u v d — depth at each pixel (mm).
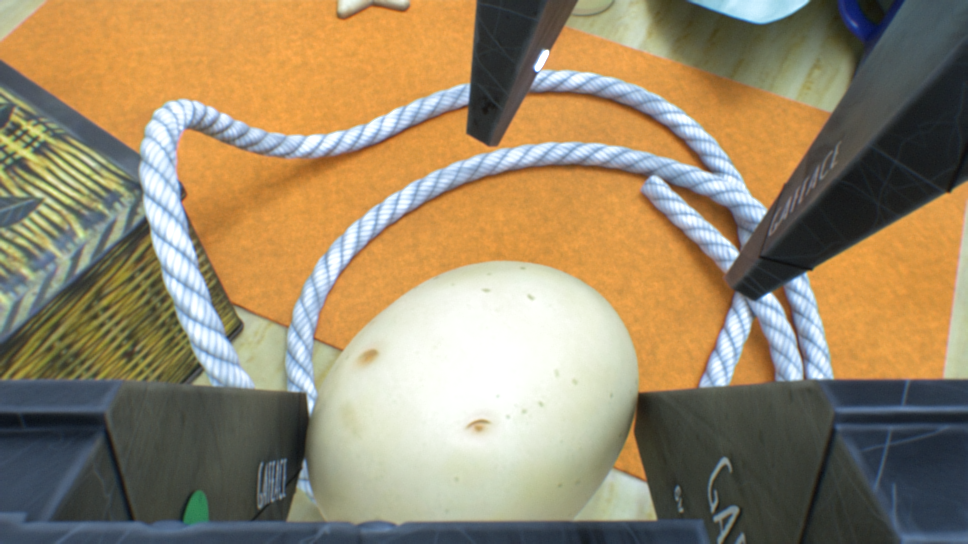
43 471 71
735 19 497
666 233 403
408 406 143
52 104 291
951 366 372
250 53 460
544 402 144
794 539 86
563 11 143
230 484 115
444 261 389
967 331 383
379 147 426
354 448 145
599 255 394
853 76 474
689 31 489
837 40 490
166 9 477
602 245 397
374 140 420
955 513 68
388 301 375
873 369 366
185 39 464
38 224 259
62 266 256
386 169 418
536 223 403
